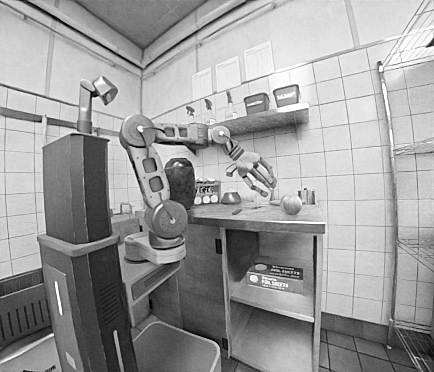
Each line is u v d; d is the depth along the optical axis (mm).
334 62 866
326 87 898
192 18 1425
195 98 1402
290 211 586
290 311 567
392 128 725
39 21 939
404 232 724
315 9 894
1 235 823
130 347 351
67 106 1174
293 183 1022
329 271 911
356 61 808
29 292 676
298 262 947
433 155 659
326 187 923
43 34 1004
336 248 894
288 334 763
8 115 861
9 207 866
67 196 306
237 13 1178
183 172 841
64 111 1156
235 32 1193
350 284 850
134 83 1746
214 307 703
